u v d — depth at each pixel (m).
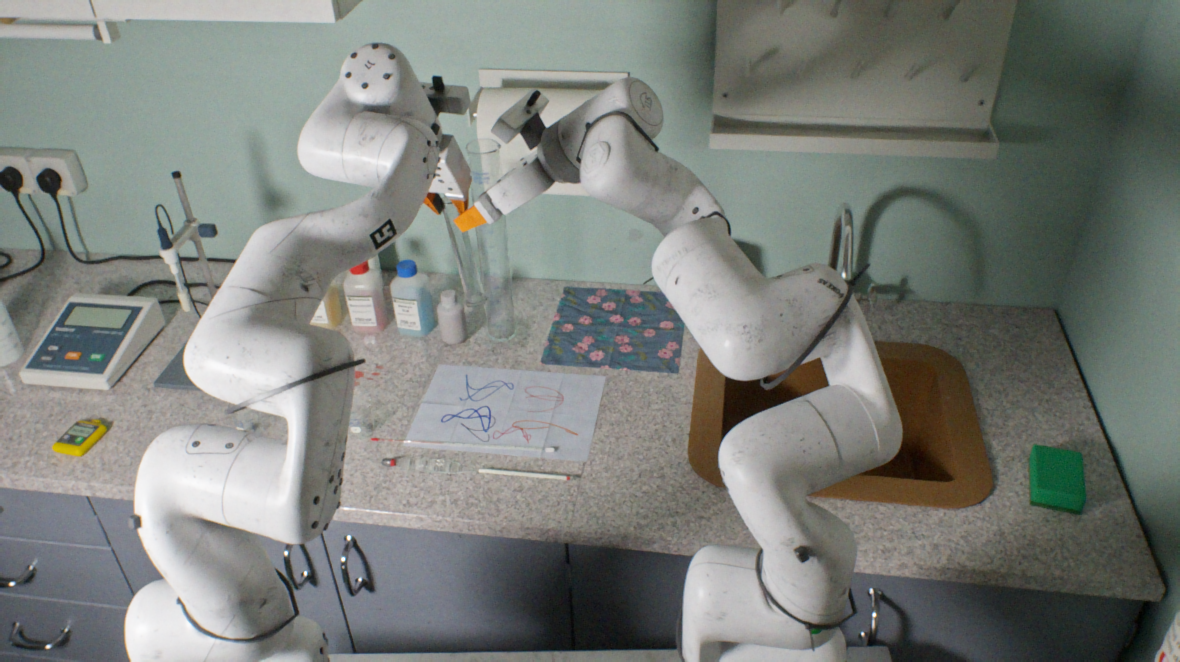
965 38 1.510
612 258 1.869
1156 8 1.433
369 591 1.578
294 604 0.983
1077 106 1.560
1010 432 1.516
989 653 1.428
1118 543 1.330
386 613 1.606
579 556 1.446
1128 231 1.483
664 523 1.389
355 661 1.379
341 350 0.842
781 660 1.012
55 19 1.550
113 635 1.779
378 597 1.584
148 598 0.957
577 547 1.434
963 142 1.522
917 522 1.374
